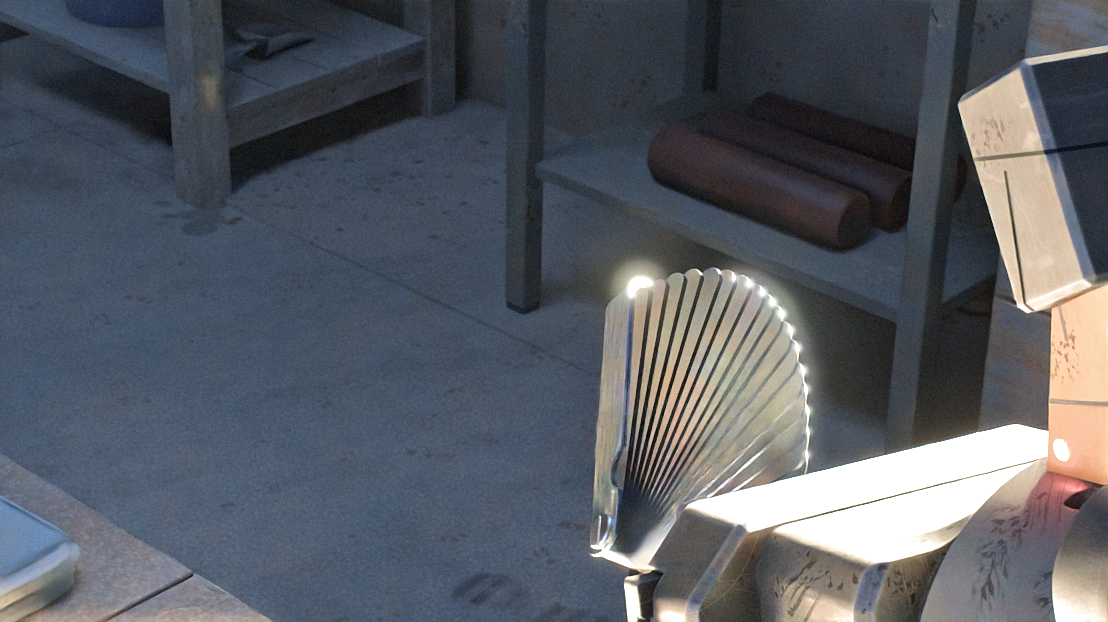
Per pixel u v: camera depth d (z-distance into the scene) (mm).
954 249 2761
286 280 3132
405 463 2716
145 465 2701
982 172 417
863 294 2653
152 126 3592
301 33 3512
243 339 2980
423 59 3602
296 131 3586
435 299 3091
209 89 3267
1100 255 398
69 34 3555
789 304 3098
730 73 3322
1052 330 419
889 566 445
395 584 2494
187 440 2753
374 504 2635
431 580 2502
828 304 3100
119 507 2620
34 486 1178
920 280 2562
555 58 3562
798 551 467
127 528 2582
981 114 415
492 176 3450
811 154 2842
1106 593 358
